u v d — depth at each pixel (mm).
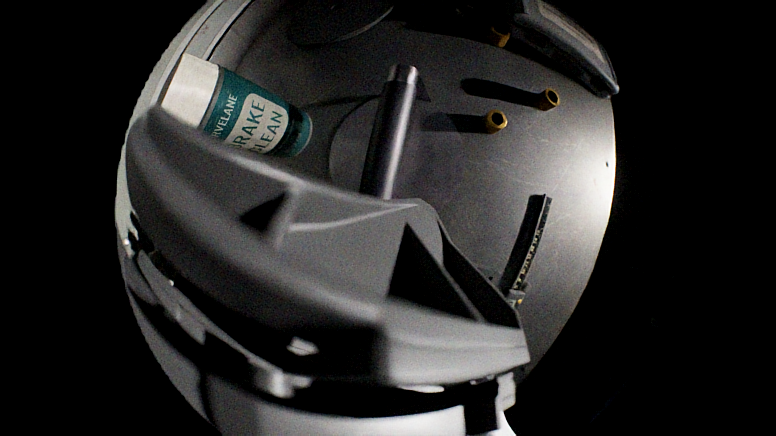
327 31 194
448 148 224
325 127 234
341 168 236
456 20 201
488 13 191
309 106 233
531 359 248
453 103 220
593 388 798
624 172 946
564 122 206
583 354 1154
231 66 214
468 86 215
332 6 186
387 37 214
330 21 191
